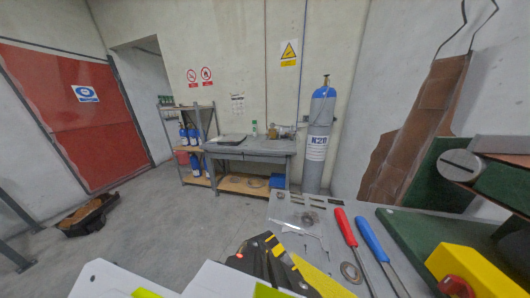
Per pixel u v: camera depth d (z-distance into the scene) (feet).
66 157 5.490
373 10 3.245
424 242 0.920
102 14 5.799
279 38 4.267
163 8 4.957
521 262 0.653
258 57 4.655
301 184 5.584
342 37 3.821
